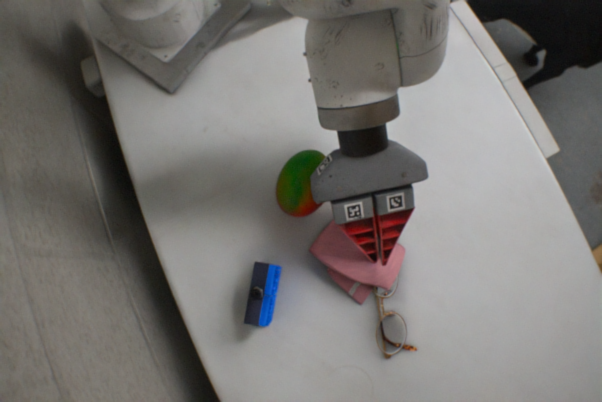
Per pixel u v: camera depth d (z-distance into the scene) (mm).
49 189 402
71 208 437
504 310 439
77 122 551
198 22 497
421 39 247
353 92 291
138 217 658
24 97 415
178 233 462
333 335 436
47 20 562
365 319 440
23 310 281
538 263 451
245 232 463
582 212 1319
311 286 449
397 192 354
